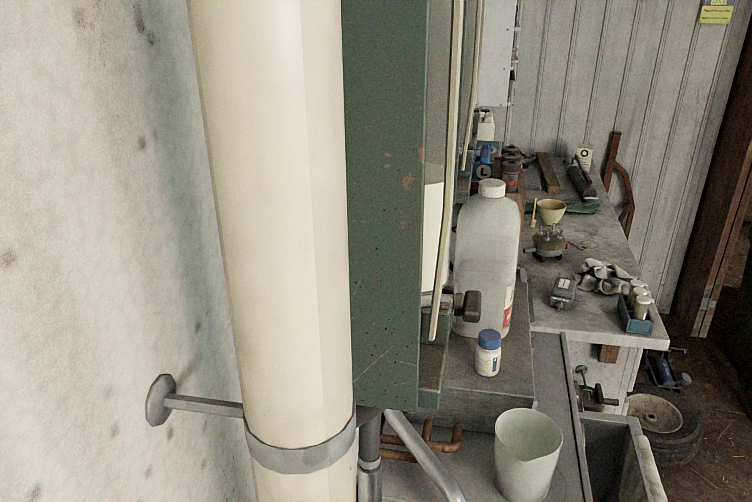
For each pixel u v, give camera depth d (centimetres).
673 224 274.8
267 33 18.2
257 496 29.6
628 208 267.0
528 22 246.3
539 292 162.8
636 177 267.9
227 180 20.9
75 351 23.4
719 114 248.1
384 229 39.4
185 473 33.7
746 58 234.1
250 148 19.9
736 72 241.7
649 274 289.0
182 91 29.9
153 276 28.6
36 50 20.2
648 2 234.3
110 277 25.3
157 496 30.7
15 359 20.4
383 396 46.5
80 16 22.1
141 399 28.5
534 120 264.4
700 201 269.7
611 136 261.5
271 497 28.0
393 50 33.8
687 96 247.7
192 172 31.6
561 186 235.0
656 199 270.4
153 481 30.2
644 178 267.4
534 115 263.3
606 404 149.3
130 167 26.1
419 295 41.4
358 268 41.3
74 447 23.8
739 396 261.6
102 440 25.7
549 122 264.0
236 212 21.3
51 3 20.7
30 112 20.1
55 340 22.2
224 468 39.2
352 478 29.6
